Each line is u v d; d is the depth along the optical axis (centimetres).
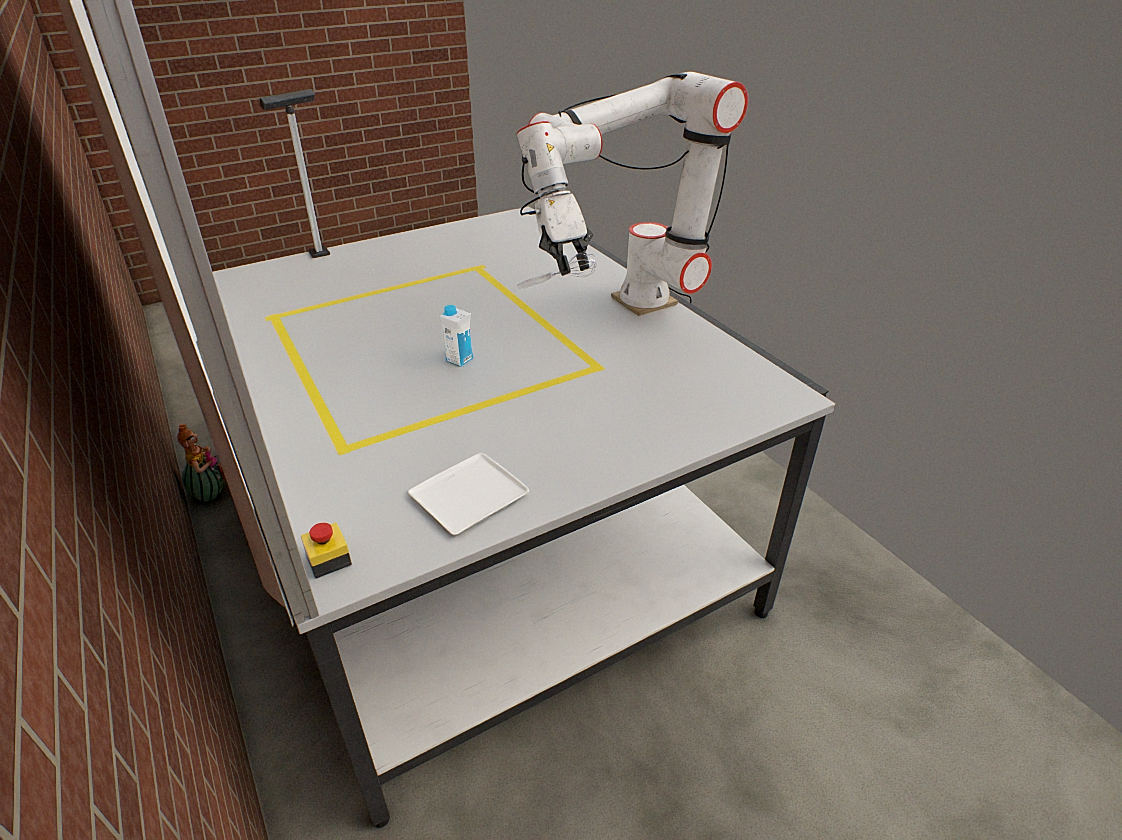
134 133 72.9
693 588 199.7
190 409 310.0
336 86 381.0
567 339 198.0
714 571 204.7
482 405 172.5
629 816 172.5
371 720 167.5
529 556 209.4
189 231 80.5
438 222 452.6
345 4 362.8
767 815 172.5
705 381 181.0
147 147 74.2
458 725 166.5
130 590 114.4
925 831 169.0
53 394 107.4
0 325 90.5
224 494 265.9
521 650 183.3
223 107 359.0
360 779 155.2
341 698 137.8
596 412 170.2
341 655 181.9
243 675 203.8
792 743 187.4
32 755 56.3
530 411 170.5
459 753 185.4
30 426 88.9
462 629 188.5
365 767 153.8
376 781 158.7
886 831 169.1
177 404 313.1
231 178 378.1
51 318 125.4
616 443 160.6
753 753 185.2
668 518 222.1
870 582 231.6
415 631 188.0
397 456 156.9
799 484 187.0
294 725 191.5
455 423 166.7
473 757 184.5
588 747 186.7
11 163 135.7
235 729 179.0
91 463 118.0
